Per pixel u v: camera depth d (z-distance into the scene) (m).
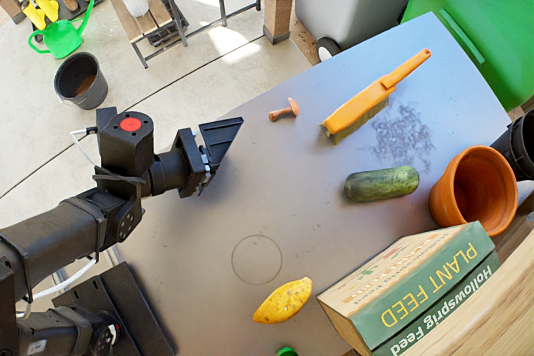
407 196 0.638
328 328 0.581
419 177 0.646
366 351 0.361
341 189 0.641
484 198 0.575
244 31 1.725
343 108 0.614
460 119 0.677
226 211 0.631
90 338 0.410
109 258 0.588
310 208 0.632
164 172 0.489
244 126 0.668
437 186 0.582
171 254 0.611
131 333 0.550
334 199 0.636
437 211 0.580
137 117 0.441
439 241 0.410
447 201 0.508
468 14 0.753
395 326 0.334
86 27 1.750
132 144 0.404
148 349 0.544
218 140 0.522
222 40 1.712
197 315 0.586
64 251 0.307
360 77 0.695
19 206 1.504
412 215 0.629
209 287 0.598
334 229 0.623
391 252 0.547
